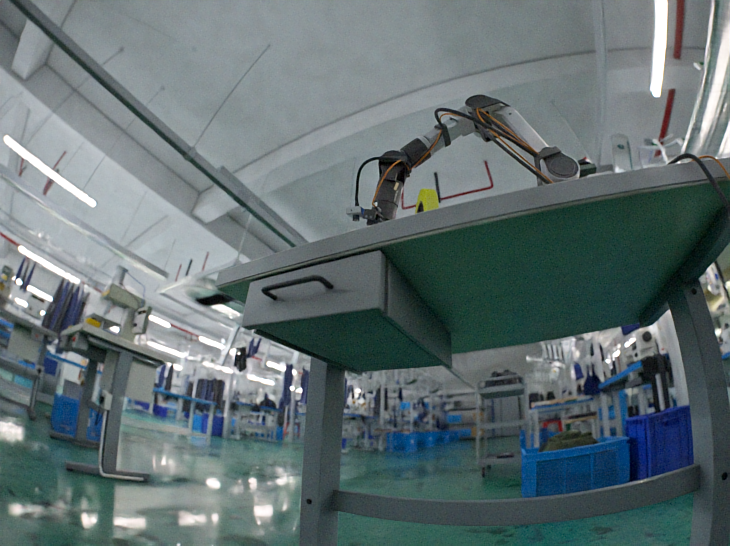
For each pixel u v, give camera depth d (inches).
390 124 116.67
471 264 16.69
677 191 9.40
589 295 19.75
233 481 67.36
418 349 21.14
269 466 104.00
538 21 78.94
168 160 149.08
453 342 30.47
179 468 66.18
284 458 135.72
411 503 19.49
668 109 85.18
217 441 161.13
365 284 14.90
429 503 18.96
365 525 45.25
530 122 124.57
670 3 47.47
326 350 22.31
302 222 207.01
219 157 151.50
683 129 99.22
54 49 64.61
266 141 143.90
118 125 119.35
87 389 57.30
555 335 28.59
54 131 108.20
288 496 61.95
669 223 11.44
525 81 91.80
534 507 15.62
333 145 127.55
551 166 17.36
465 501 18.18
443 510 18.27
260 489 64.47
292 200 186.59
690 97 81.20
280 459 129.83
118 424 44.20
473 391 476.94
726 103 35.23
